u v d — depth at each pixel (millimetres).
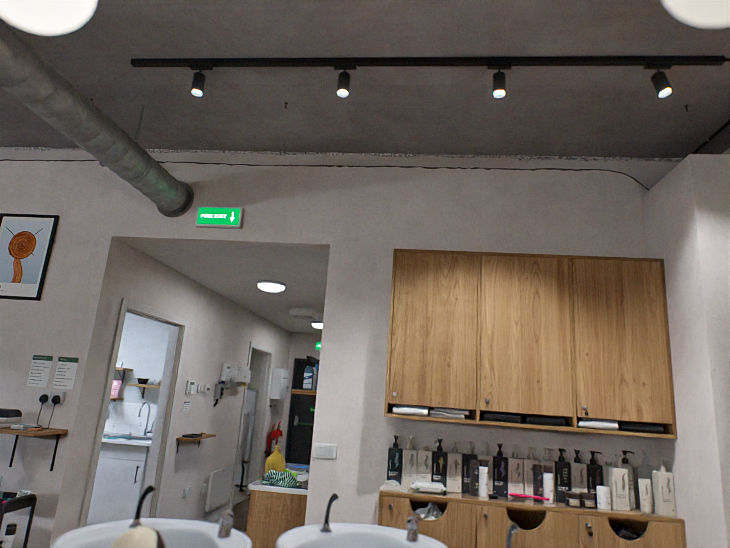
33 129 3556
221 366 5686
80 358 3365
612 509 2722
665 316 2845
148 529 1682
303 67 2660
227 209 3475
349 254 3359
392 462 2942
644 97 2707
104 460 4833
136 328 5702
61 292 3499
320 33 2399
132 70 2792
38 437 3260
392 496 2759
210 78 2814
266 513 3148
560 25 2241
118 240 3651
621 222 3231
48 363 3374
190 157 3696
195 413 5064
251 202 3526
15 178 3768
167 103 3099
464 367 2885
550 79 2614
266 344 7348
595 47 2361
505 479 2859
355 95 2876
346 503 2977
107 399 3577
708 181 2643
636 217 3229
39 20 1110
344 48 2491
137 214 3591
